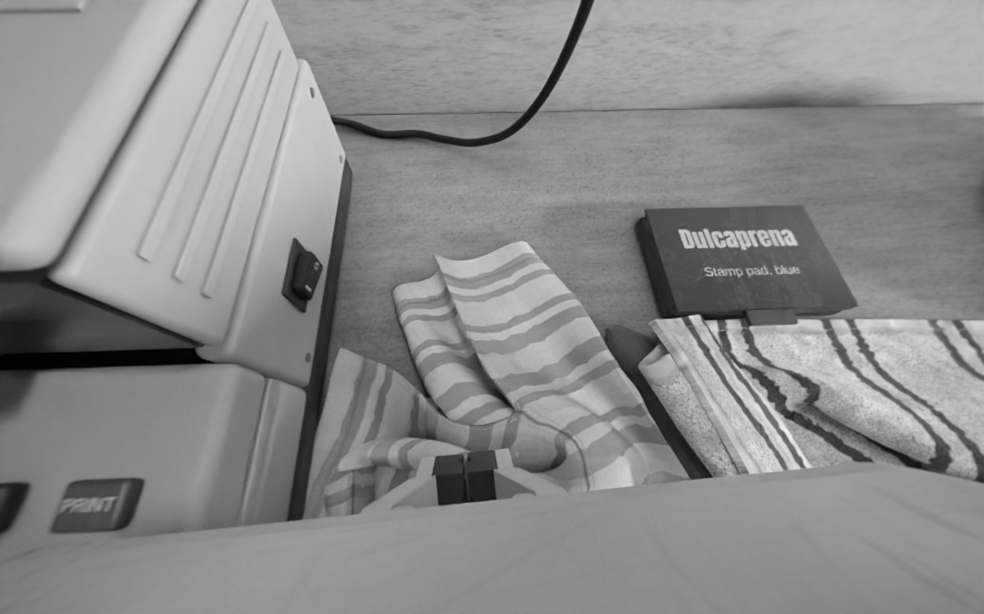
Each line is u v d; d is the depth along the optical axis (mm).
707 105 333
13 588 60
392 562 57
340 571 56
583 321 202
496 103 323
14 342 198
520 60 288
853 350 217
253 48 143
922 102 339
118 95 86
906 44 288
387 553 60
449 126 306
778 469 154
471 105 324
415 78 299
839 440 195
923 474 67
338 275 242
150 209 93
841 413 181
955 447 171
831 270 225
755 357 213
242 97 133
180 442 116
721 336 218
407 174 282
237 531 71
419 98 316
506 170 285
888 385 200
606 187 277
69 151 76
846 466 73
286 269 165
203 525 109
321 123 213
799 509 60
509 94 316
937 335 222
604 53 286
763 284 220
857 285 241
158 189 96
